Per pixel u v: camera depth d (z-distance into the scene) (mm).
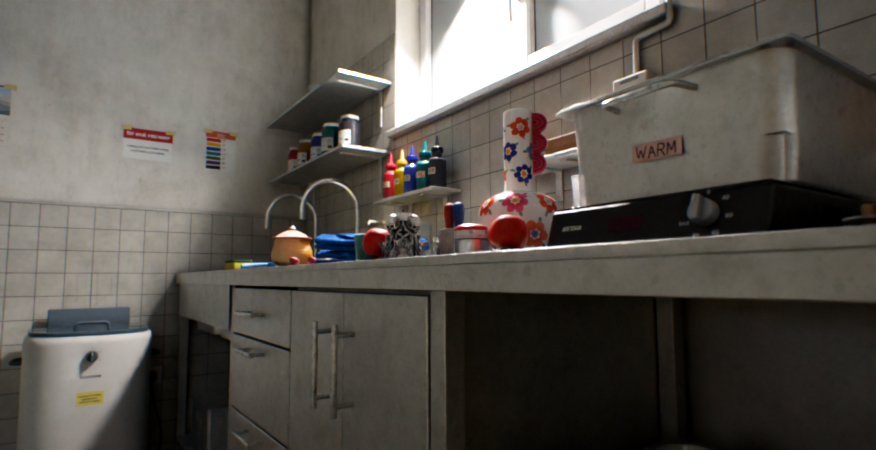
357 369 962
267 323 1409
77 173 2371
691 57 1130
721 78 603
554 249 558
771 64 566
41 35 2333
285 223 2895
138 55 2548
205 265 2645
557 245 737
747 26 1038
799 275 369
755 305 1008
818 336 921
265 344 1417
